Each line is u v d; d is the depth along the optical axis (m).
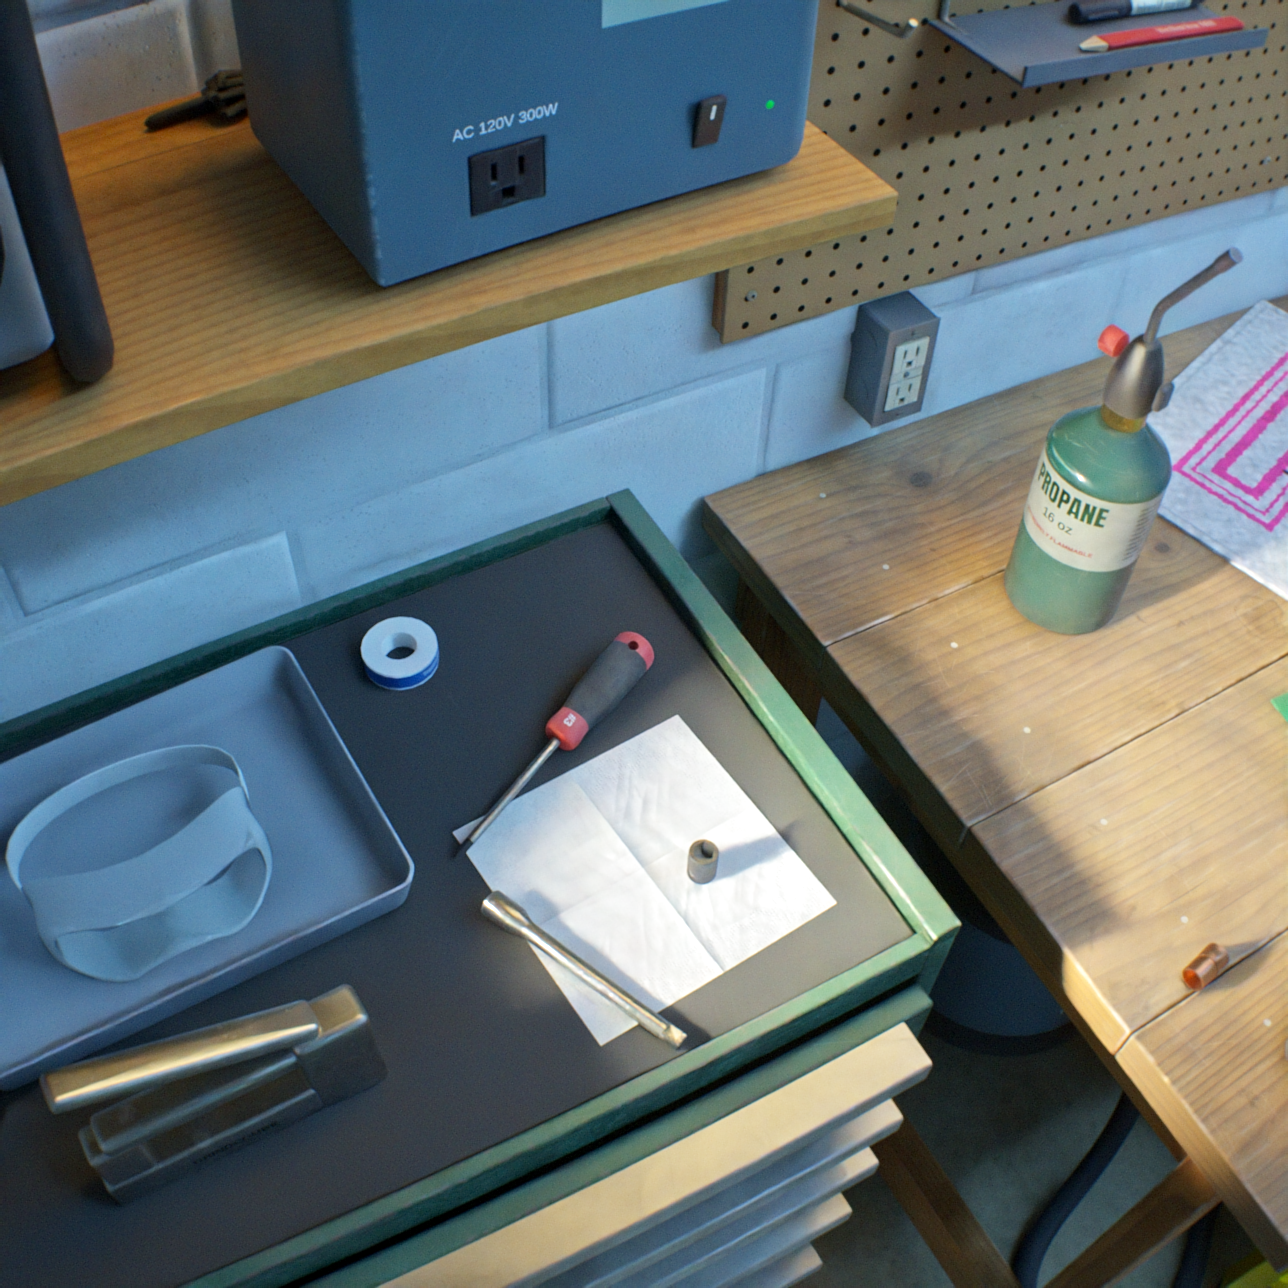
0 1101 0.755
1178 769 0.995
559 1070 0.789
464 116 0.524
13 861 0.826
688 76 0.568
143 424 0.525
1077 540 0.996
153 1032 0.791
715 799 0.912
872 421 1.144
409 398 0.936
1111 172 1.095
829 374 1.142
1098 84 1.009
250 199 0.626
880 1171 1.581
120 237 0.606
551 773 0.923
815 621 1.077
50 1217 0.713
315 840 0.879
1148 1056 0.849
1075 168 1.070
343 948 0.834
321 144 0.545
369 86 0.491
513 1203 0.770
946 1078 1.772
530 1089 0.780
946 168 0.999
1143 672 1.054
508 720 0.949
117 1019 0.759
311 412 0.902
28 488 0.517
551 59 0.525
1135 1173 1.683
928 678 1.044
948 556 1.127
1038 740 1.009
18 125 0.418
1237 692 1.044
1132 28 0.901
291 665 0.938
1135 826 0.962
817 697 1.410
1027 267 1.167
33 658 0.924
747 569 1.138
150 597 0.943
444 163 0.535
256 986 0.815
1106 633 1.079
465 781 0.916
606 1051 0.797
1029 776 0.988
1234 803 0.976
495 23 0.500
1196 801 0.977
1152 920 0.913
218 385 0.536
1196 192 1.173
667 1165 0.790
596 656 0.988
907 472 1.190
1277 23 1.054
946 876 1.551
